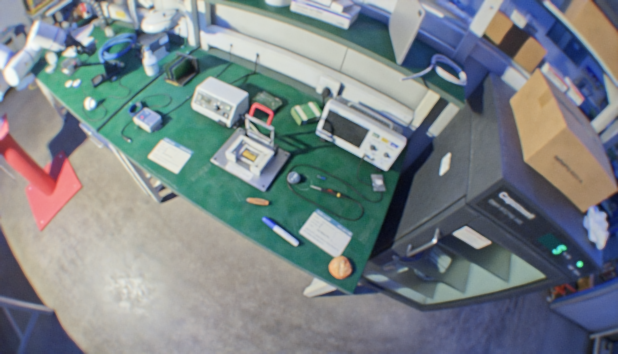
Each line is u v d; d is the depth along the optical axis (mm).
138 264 1319
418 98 960
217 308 1301
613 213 2347
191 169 859
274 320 1324
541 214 420
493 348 1349
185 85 1051
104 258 1278
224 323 1266
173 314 1229
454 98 572
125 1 1177
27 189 1301
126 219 1432
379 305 1451
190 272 1369
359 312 1415
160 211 1507
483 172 508
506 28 633
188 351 1144
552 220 408
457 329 1415
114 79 1006
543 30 2891
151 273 1313
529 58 657
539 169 458
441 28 690
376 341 1336
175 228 1476
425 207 774
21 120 1579
